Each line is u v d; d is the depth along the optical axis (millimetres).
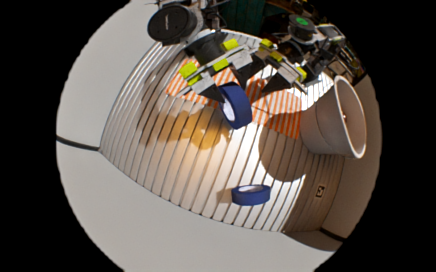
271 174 432
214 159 444
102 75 325
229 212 412
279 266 143
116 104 490
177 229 265
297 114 466
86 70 194
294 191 418
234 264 169
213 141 454
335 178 415
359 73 615
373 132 168
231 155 445
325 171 424
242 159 443
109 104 460
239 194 325
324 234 283
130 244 117
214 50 188
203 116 469
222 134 457
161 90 492
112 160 444
